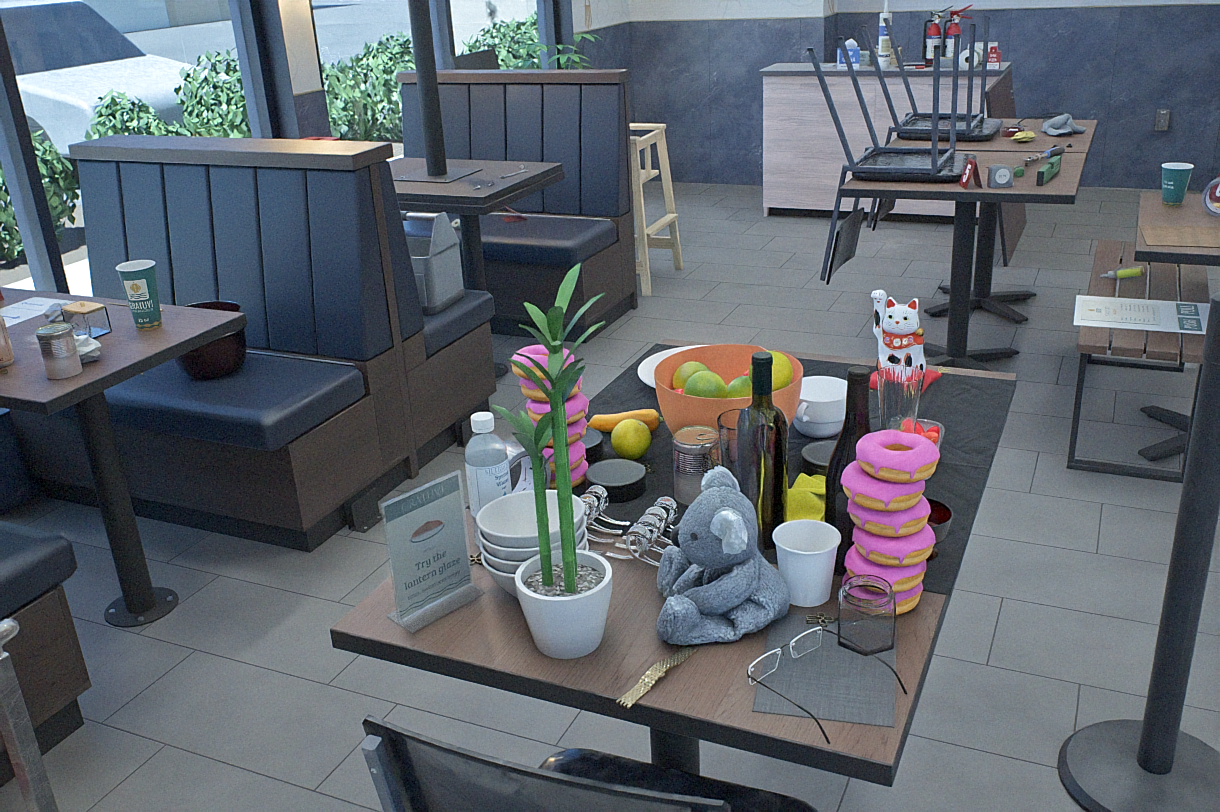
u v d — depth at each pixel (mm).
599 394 2235
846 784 2261
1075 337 4549
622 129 4813
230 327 2824
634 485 1802
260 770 2390
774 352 1797
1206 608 2760
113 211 3620
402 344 3504
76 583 3149
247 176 3359
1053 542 3085
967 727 2401
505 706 2547
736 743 1295
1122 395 3987
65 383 2453
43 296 3107
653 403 2179
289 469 3101
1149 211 3507
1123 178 6892
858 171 3944
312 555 3227
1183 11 6431
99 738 2515
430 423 3705
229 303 3370
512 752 2402
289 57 4533
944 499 1761
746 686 1354
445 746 1151
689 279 5580
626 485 1794
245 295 3472
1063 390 4055
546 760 1706
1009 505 3290
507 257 4672
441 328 3697
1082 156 4137
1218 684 2490
